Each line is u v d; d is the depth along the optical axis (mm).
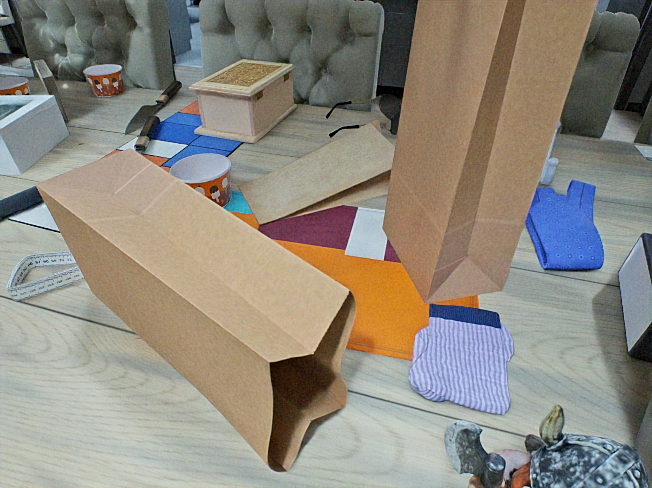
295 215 645
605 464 213
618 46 910
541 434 248
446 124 402
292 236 604
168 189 412
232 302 312
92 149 835
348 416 387
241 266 340
